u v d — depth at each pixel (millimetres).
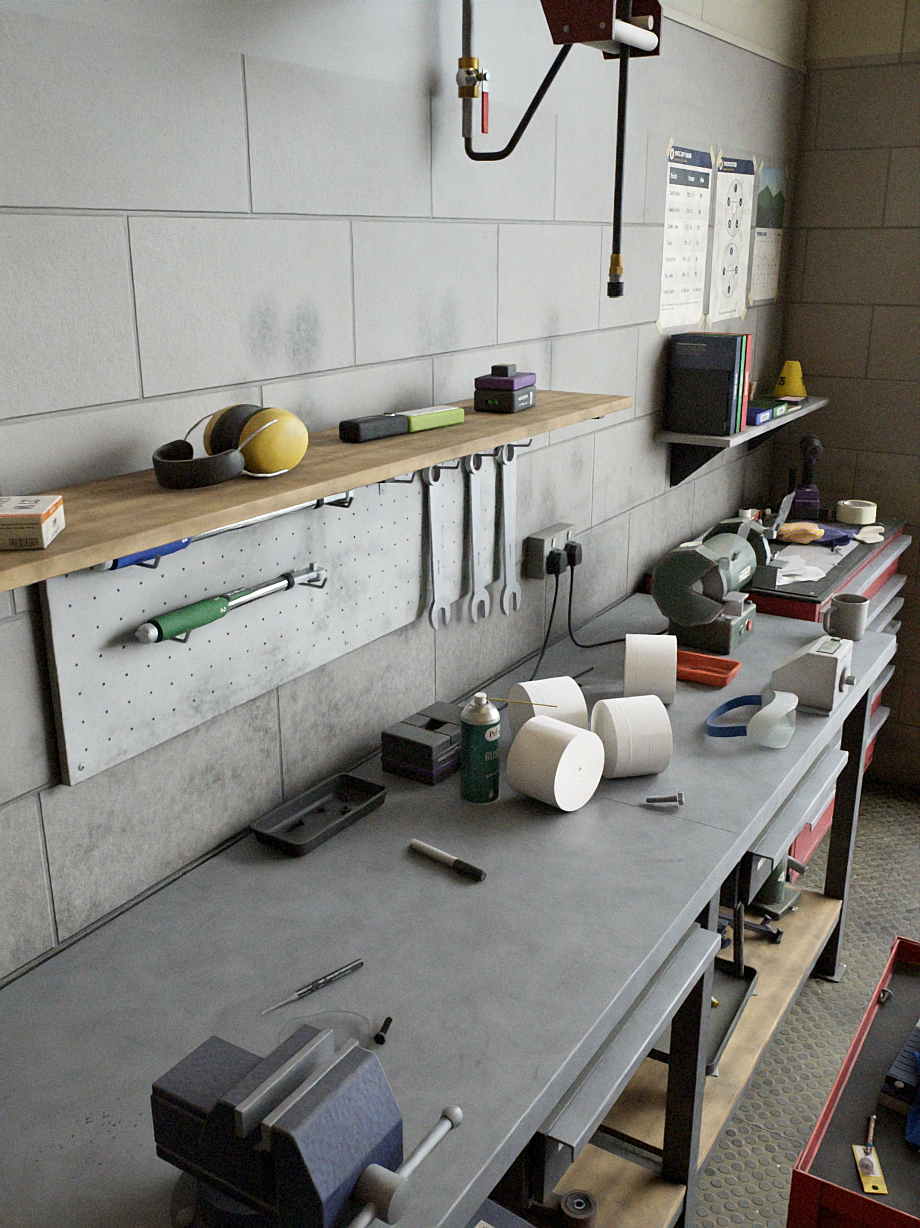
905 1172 1252
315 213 1672
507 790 1901
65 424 1355
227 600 1559
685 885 1622
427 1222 1067
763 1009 2412
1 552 1078
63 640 1381
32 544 1083
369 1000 1378
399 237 1855
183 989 1398
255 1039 1311
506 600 2277
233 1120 975
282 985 1405
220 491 1338
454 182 1963
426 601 2074
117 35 1327
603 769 1950
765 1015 2393
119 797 1531
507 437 1759
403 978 1418
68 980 1415
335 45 1648
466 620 2250
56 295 1315
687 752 2041
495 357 2178
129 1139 1165
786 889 2815
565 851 1712
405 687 2099
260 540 1657
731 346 2797
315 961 1452
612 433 2695
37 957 1455
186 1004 1371
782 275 3598
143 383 1447
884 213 3445
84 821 1485
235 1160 989
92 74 1307
